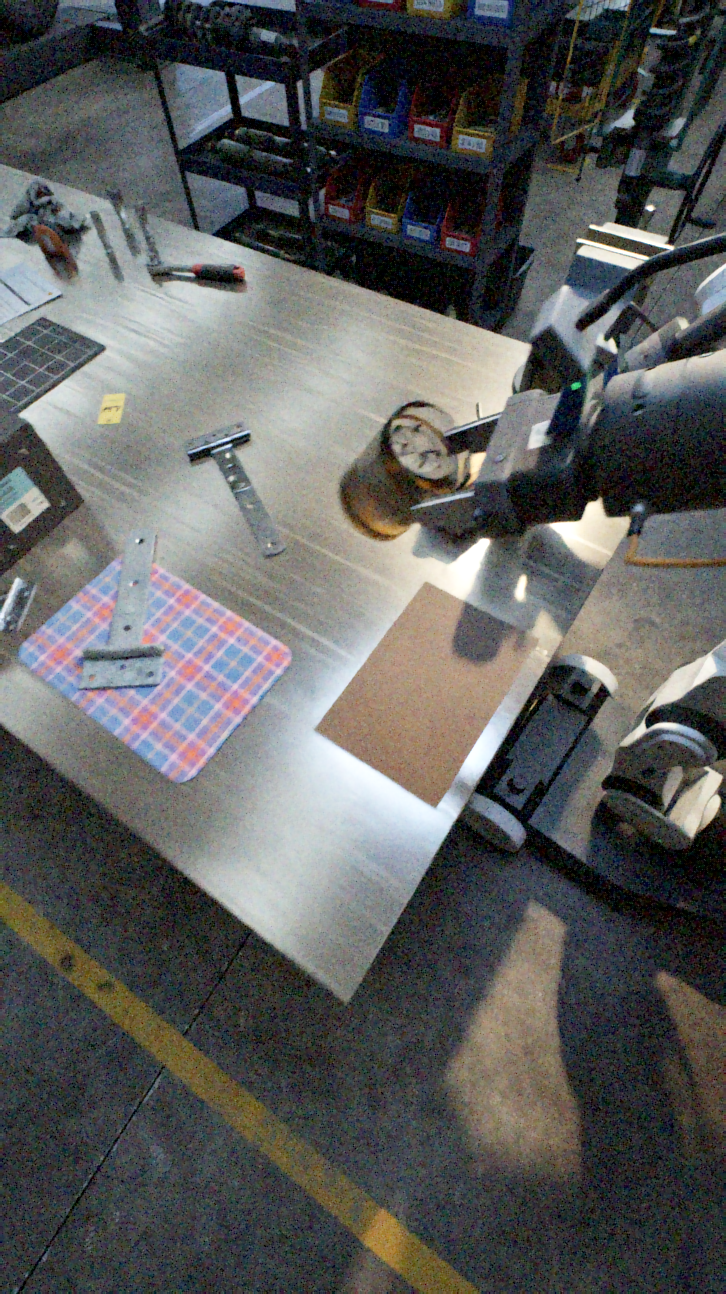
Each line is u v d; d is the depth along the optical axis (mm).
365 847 650
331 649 777
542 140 3348
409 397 1018
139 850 1493
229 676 761
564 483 330
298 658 772
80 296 1222
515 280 2334
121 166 3426
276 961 1356
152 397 1050
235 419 1010
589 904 1385
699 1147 1161
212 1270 1105
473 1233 1114
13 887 1463
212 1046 1280
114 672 766
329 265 2472
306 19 2036
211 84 3980
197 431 1000
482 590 812
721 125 1586
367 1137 1192
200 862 650
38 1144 1210
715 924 1353
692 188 1646
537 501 352
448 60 1818
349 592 821
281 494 919
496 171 1721
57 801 1566
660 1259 1086
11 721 746
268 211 2731
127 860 1482
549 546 845
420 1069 1243
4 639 808
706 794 1162
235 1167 1178
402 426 408
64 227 1346
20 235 1359
